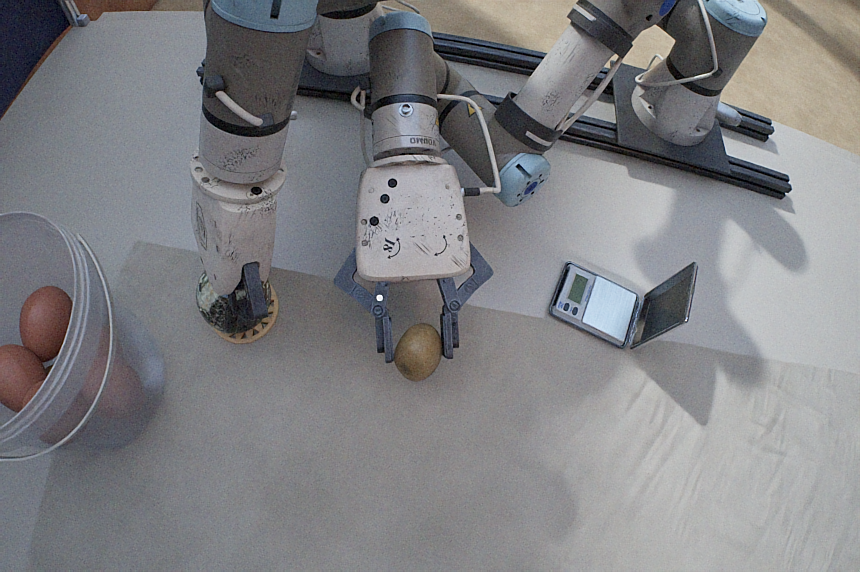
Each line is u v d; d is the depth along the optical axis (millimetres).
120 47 695
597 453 458
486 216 575
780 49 2284
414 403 473
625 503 436
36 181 568
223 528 407
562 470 450
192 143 604
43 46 685
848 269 581
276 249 541
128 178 575
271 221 345
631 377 495
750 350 516
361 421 463
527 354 502
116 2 1800
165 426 445
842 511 425
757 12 440
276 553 401
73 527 388
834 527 417
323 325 504
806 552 406
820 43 2416
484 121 440
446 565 406
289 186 579
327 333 500
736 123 578
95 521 394
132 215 551
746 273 564
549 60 399
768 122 661
